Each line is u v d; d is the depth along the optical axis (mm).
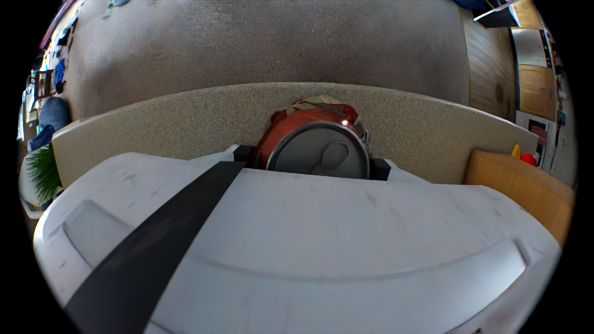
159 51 792
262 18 817
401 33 878
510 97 1065
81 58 571
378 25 861
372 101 117
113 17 557
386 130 124
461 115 125
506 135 141
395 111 120
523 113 936
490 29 777
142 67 803
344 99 115
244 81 931
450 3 745
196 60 856
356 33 879
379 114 120
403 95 117
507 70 942
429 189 51
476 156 130
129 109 101
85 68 636
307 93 112
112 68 740
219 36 826
